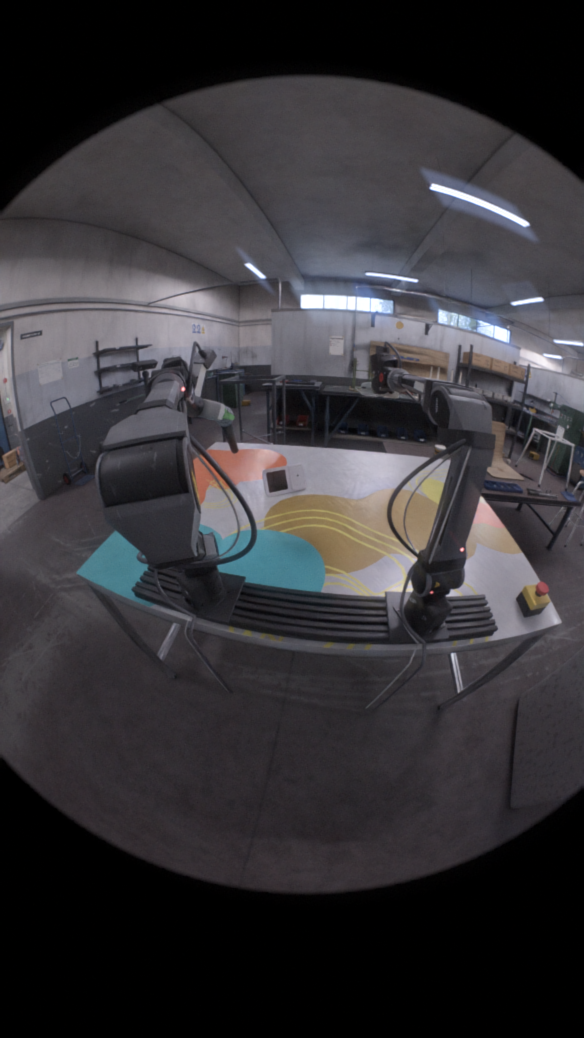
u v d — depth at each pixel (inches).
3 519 64.25
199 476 41.38
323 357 143.45
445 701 29.50
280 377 67.37
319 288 270.26
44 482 84.88
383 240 132.88
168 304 158.82
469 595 19.10
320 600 19.75
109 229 64.93
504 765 13.80
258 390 349.89
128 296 113.75
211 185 51.45
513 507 92.55
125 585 20.09
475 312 246.78
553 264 64.80
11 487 92.35
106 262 80.45
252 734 28.26
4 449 121.61
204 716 29.93
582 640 30.47
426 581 14.32
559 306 106.91
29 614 34.25
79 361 94.72
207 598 17.94
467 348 124.74
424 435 141.10
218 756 23.21
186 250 138.90
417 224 96.39
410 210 81.31
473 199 37.40
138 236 90.17
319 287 269.54
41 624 33.93
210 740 25.80
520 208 34.22
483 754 18.44
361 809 14.46
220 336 263.52
